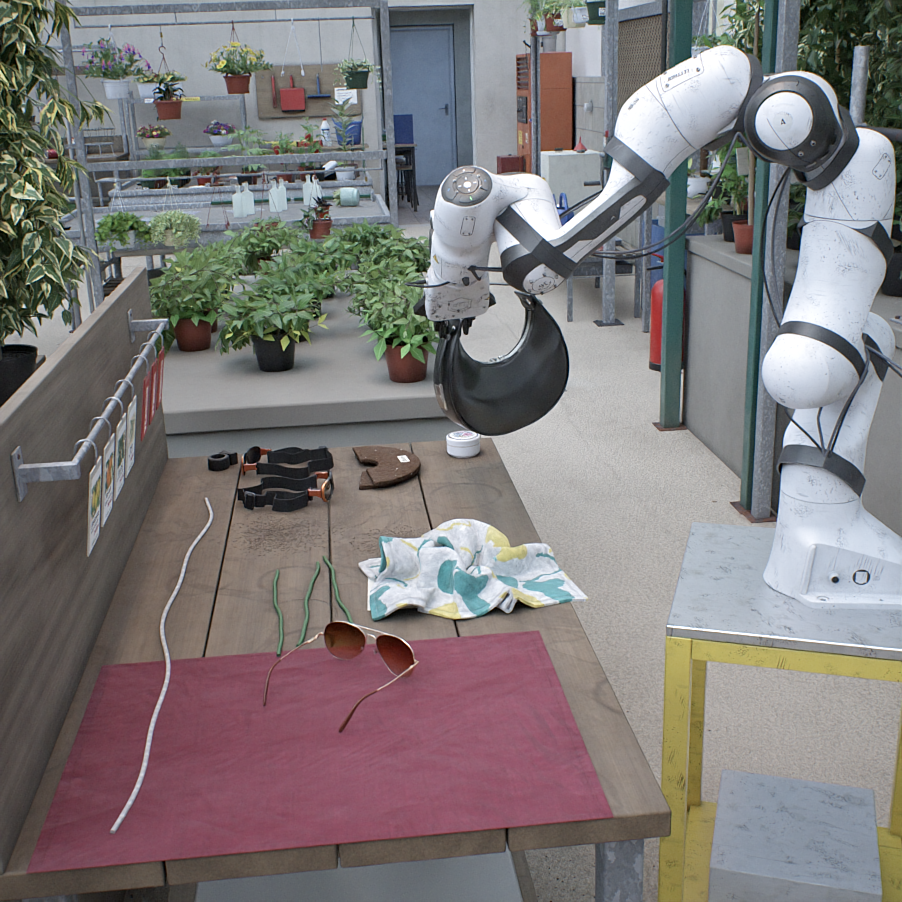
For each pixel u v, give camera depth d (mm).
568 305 6912
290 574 1608
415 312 1822
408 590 1474
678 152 1508
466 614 1455
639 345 6291
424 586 1522
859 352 1482
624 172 1511
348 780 1130
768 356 1488
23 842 1057
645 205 1539
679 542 3674
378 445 2157
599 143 9665
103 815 1090
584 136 10200
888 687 2782
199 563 1656
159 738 1215
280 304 2430
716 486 4149
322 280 2720
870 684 2799
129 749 1197
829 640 1482
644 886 2137
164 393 2342
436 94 15462
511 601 1468
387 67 5671
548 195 1624
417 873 1833
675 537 3714
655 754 2546
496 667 1335
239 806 1096
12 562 1100
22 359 2388
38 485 1212
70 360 1395
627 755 1156
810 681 2822
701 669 1926
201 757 1178
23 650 1117
